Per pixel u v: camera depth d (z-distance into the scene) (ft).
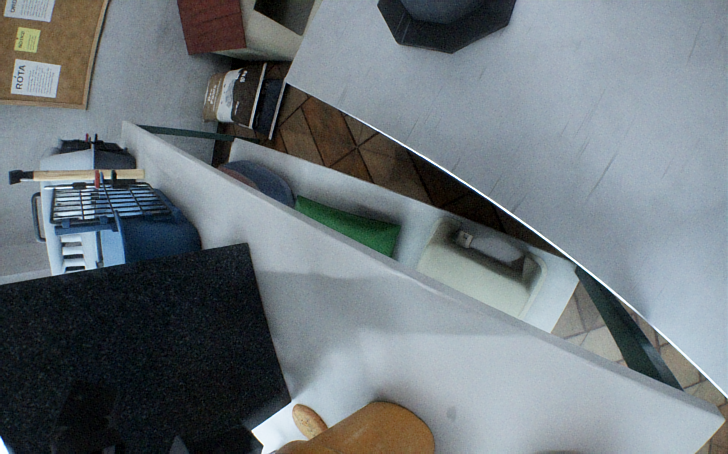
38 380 0.354
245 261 1.036
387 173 3.254
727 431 1.055
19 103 1.865
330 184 3.066
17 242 2.330
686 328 0.596
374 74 1.231
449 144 1.081
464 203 2.796
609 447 0.414
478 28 0.919
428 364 0.687
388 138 3.201
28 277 2.099
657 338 1.734
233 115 3.663
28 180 1.125
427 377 0.691
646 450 0.355
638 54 0.625
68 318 0.474
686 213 0.601
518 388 0.555
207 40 3.222
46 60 1.981
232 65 4.614
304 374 0.974
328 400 0.919
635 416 0.387
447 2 0.849
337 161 3.637
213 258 0.921
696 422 0.289
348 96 1.323
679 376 1.548
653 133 0.647
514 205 0.966
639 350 0.641
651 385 0.386
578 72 0.768
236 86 3.554
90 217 1.808
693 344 0.572
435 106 1.093
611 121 0.731
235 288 0.971
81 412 0.234
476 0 0.856
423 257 2.027
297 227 0.902
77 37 2.211
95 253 1.913
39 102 2.113
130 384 0.566
